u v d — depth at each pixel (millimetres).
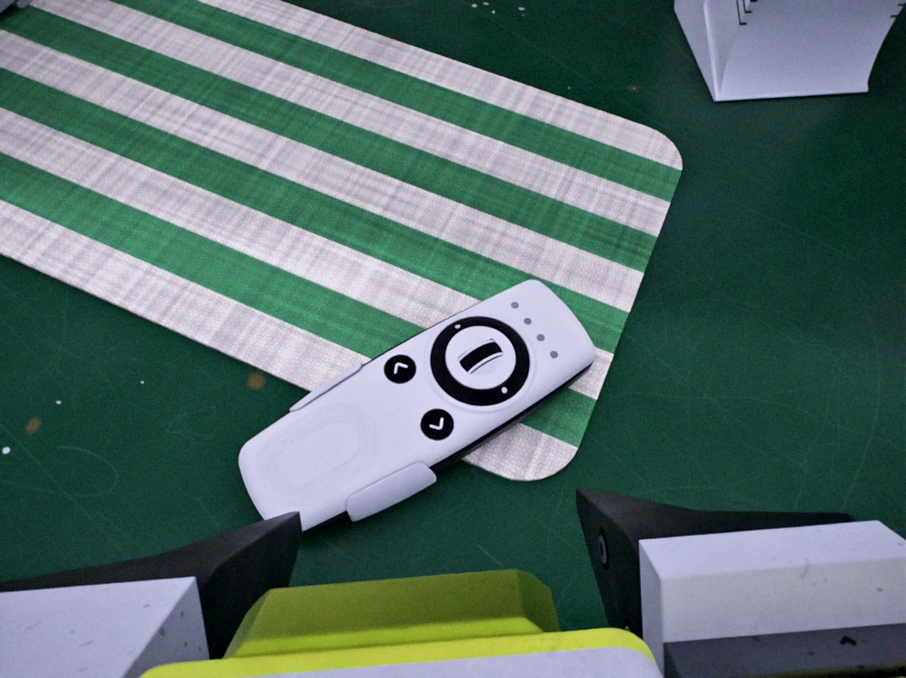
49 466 212
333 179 271
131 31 307
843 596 93
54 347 232
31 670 84
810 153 293
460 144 283
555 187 274
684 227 270
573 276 253
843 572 92
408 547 205
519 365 212
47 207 257
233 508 208
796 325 250
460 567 203
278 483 193
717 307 252
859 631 93
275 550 144
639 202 272
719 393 235
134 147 274
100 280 243
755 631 94
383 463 198
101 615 95
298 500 191
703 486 219
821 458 225
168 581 103
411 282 249
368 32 314
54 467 212
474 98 296
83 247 249
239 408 224
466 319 221
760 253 265
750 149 292
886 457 226
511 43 318
